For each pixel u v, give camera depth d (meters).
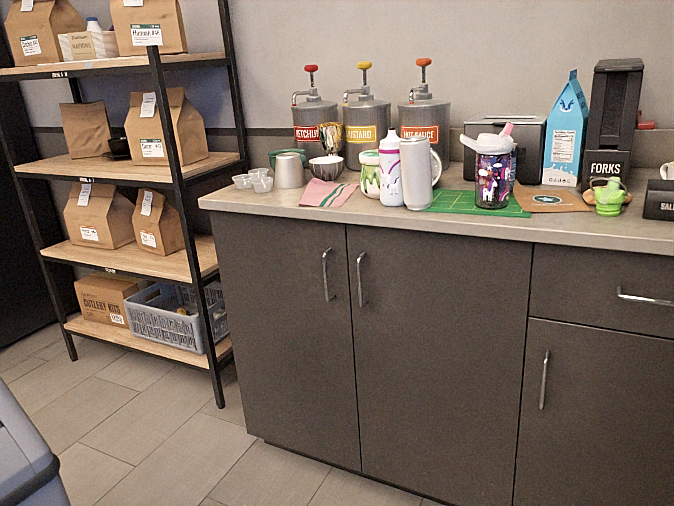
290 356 1.463
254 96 1.846
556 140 1.215
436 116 1.392
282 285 1.376
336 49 1.638
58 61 1.840
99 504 1.585
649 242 0.904
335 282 1.289
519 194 1.178
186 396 2.062
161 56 1.543
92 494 1.625
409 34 1.516
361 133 1.490
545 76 1.392
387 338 1.278
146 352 2.068
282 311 1.412
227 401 2.013
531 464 1.218
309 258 1.299
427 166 1.099
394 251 1.176
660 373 1.000
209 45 1.854
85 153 2.069
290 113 1.803
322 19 1.623
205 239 2.132
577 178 1.224
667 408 1.019
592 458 1.138
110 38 1.701
